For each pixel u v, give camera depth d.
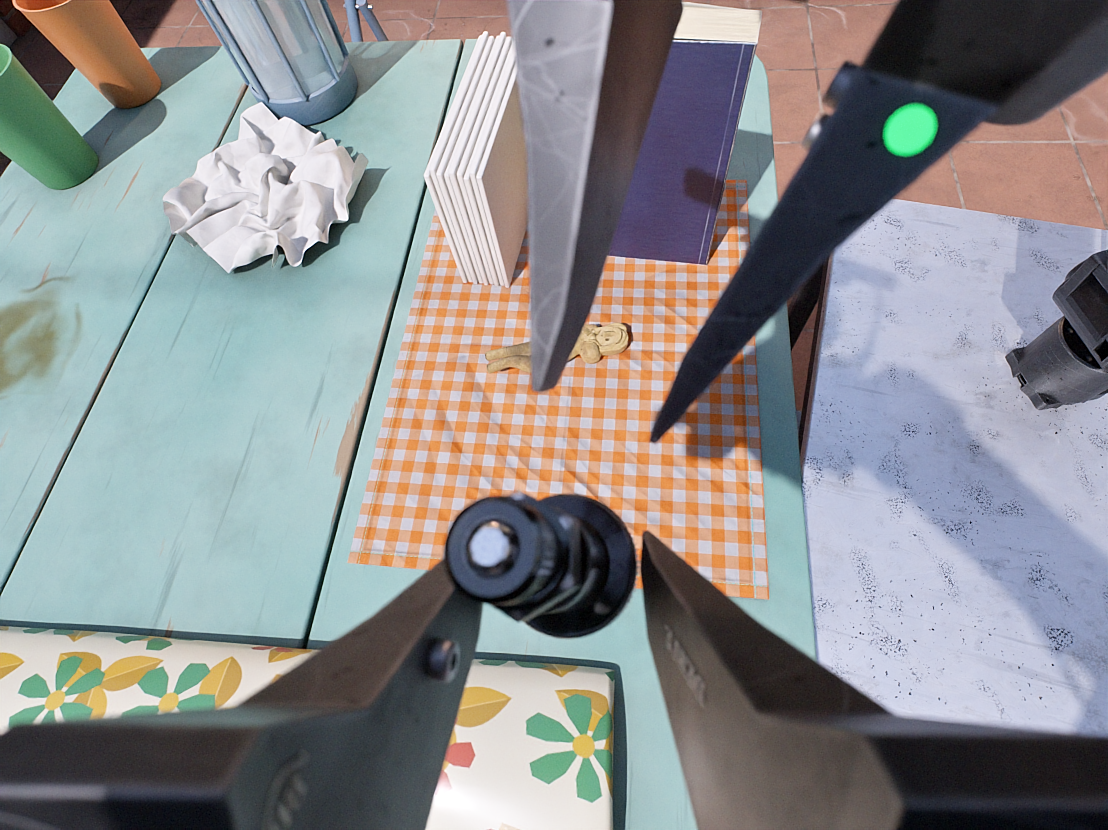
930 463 0.455
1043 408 0.463
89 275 0.519
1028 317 0.503
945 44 0.063
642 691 0.338
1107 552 0.416
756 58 0.569
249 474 0.420
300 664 0.076
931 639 0.402
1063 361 0.430
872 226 0.559
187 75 0.636
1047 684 0.385
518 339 0.450
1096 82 1.525
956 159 1.452
